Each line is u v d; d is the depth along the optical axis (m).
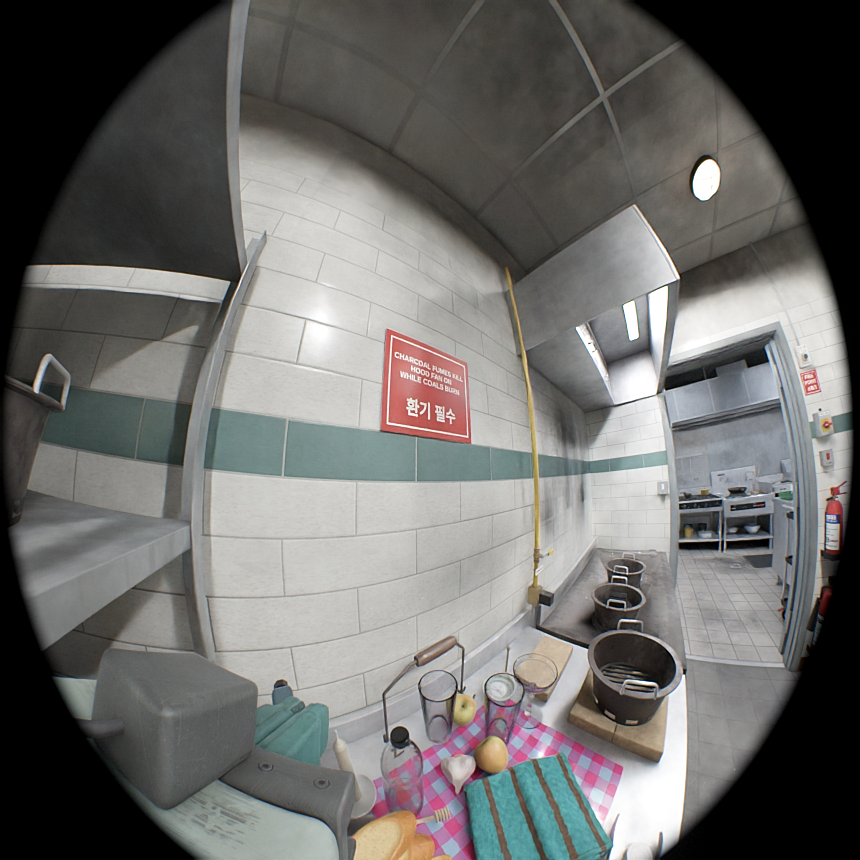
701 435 2.054
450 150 0.622
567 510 1.070
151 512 0.171
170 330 0.209
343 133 0.488
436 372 0.573
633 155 0.376
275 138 0.319
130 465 0.154
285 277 0.357
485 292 0.831
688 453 2.266
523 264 1.230
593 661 0.290
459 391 0.617
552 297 0.727
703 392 1.655
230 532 0.256
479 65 0.274
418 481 0.496
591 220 0.794
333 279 0.427
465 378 0.643
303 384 0.369
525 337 0.849
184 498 0.187
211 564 0.224
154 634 0.125
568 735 0.215
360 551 0.390
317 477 0.364
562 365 0.925
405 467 0.481
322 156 0.426
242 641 0.223
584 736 0.197
